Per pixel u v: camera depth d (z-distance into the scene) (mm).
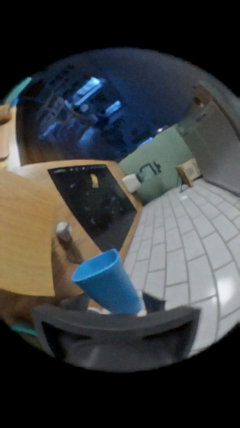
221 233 227
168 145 874
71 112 1300
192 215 439
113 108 4852
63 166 432
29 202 135
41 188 166
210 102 87
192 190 663
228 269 121
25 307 78
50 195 180
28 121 981
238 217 193
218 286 111
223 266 143
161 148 914
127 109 5139
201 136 308
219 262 162
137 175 931
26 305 85
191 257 259
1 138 115
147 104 2486
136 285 300
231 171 229
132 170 1117
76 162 537
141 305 98
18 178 122
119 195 782
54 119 1239
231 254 144
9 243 79
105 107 4372
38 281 91
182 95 760
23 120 839
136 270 375
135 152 1022
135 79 1152
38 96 950
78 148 2285
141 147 978
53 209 175
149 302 77
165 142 871
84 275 121
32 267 96
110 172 850
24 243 102
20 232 103
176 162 921
